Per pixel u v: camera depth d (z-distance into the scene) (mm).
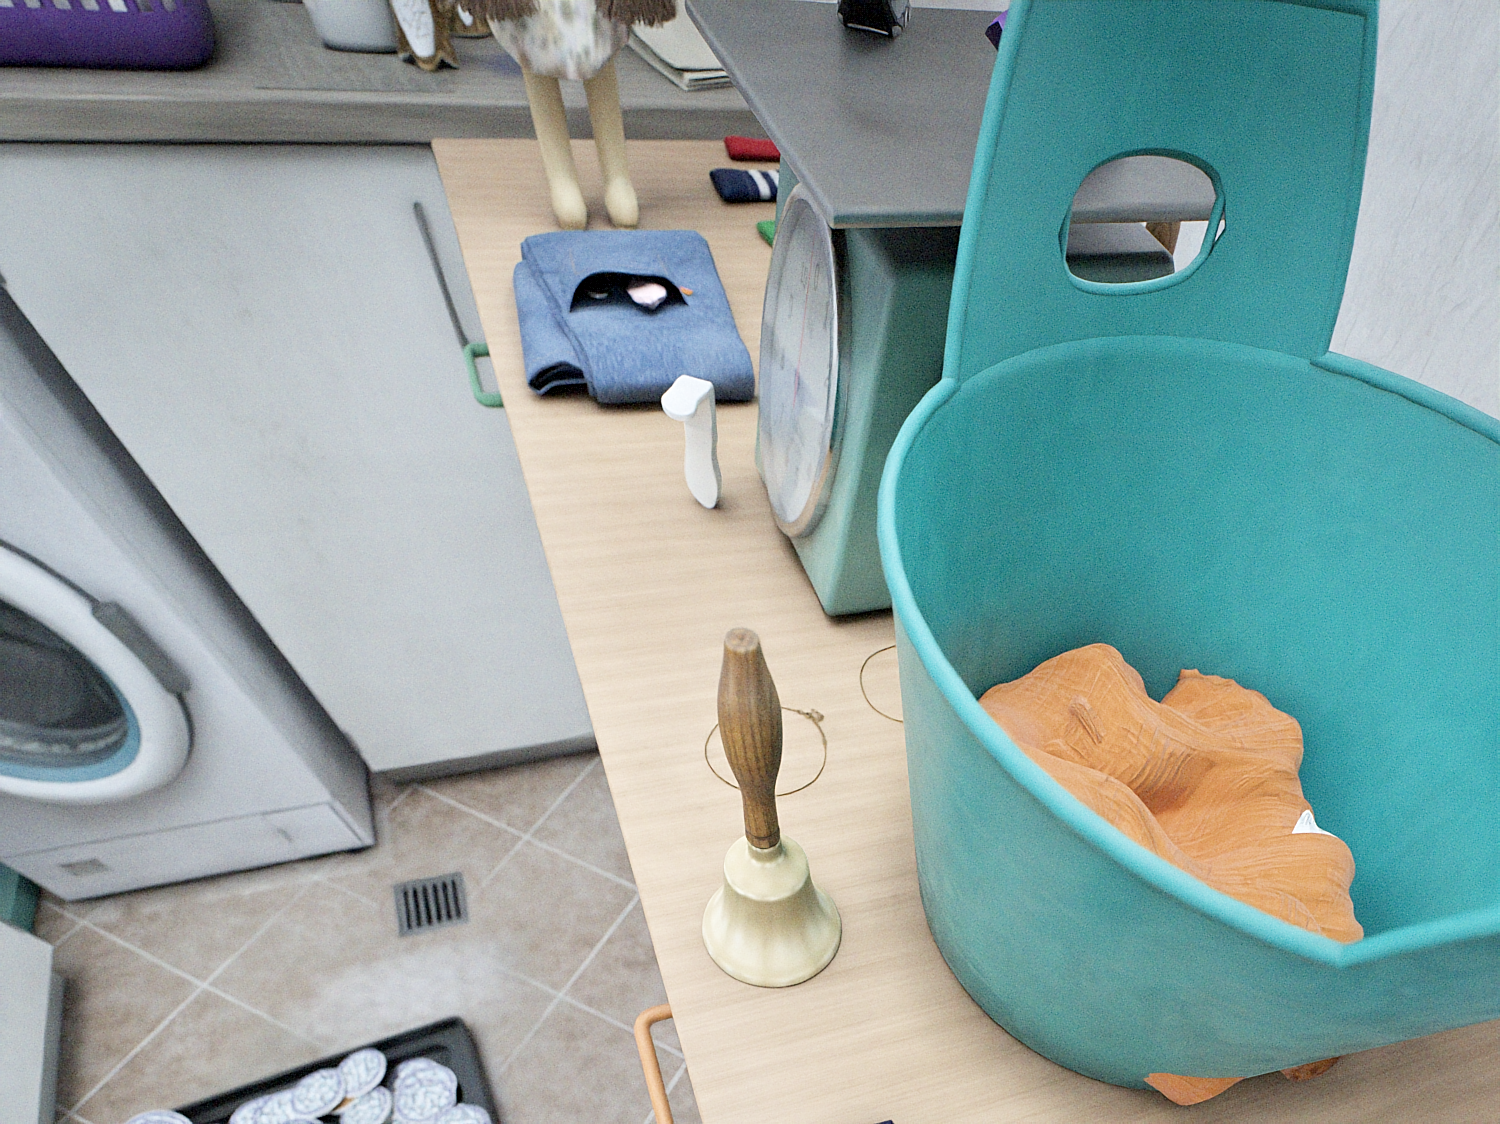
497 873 1404
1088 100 226
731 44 326
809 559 455
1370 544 318
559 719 1402
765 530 494
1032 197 235
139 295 777
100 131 677
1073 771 335
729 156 728
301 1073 1173
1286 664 364
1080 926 217
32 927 1266
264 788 1208
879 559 428
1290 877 327
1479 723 309
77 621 891
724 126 799
